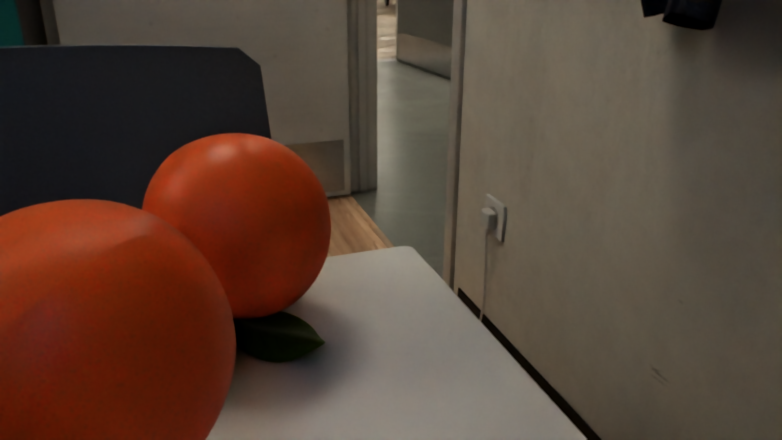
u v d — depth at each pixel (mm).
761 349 858
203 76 787
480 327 375
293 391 321
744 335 881
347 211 2491
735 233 873
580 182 1183
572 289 1250
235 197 311
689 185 939
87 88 784
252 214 311
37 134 785
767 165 814
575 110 1170
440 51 4863
